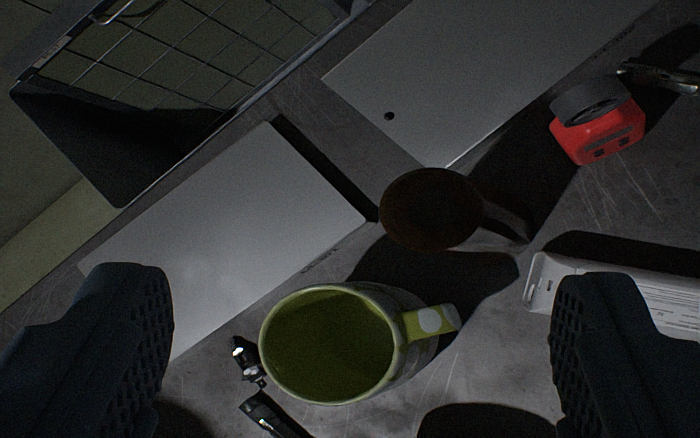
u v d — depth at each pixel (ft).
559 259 1.567
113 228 2.076
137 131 4.866
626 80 1.668
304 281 1.894
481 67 1.743
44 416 0.338
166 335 0.487
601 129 1.407
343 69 1.846
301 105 1.937
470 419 1.741
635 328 0.399
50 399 0.348
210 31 4.196
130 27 3.777
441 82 1.769
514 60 1.722
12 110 4.446
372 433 1.808
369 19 1.901
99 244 2.085
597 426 0.386
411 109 1.785
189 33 4.103
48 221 5.586
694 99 1.655
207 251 1.916
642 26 1.701
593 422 0.392
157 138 5.055
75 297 0.430
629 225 1.673
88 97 4.053
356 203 1.870
